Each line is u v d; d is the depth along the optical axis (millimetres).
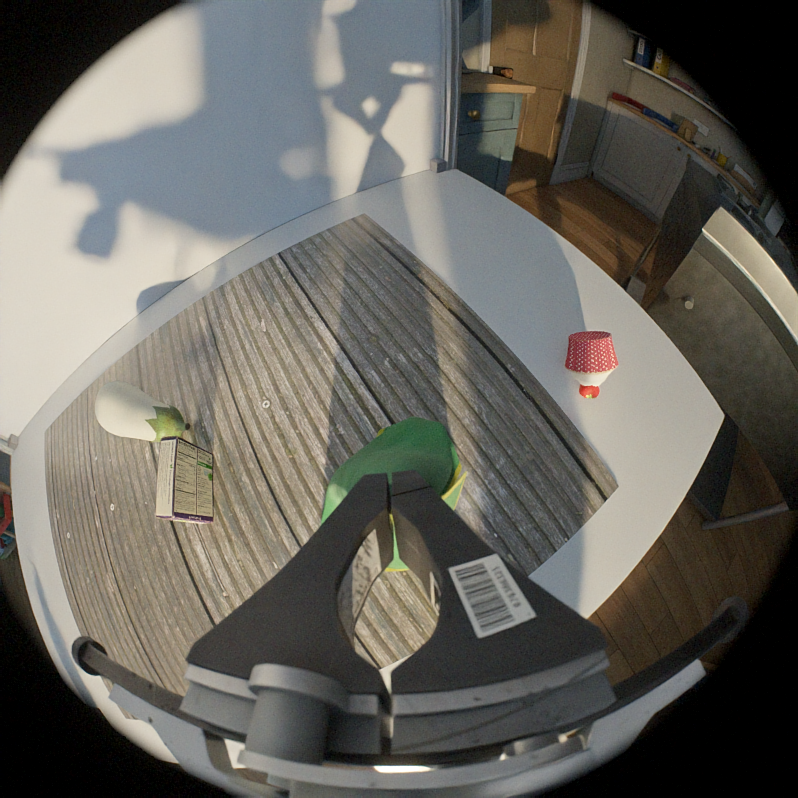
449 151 533
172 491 243
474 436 322
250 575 271
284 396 360
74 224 260
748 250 241
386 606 253
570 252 444
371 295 417
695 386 319
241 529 294
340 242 475
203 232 439
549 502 283
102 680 169
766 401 344
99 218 288
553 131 1348
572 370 314
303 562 70
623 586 743
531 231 470
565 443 308
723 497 703
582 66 879
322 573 66
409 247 461
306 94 332
